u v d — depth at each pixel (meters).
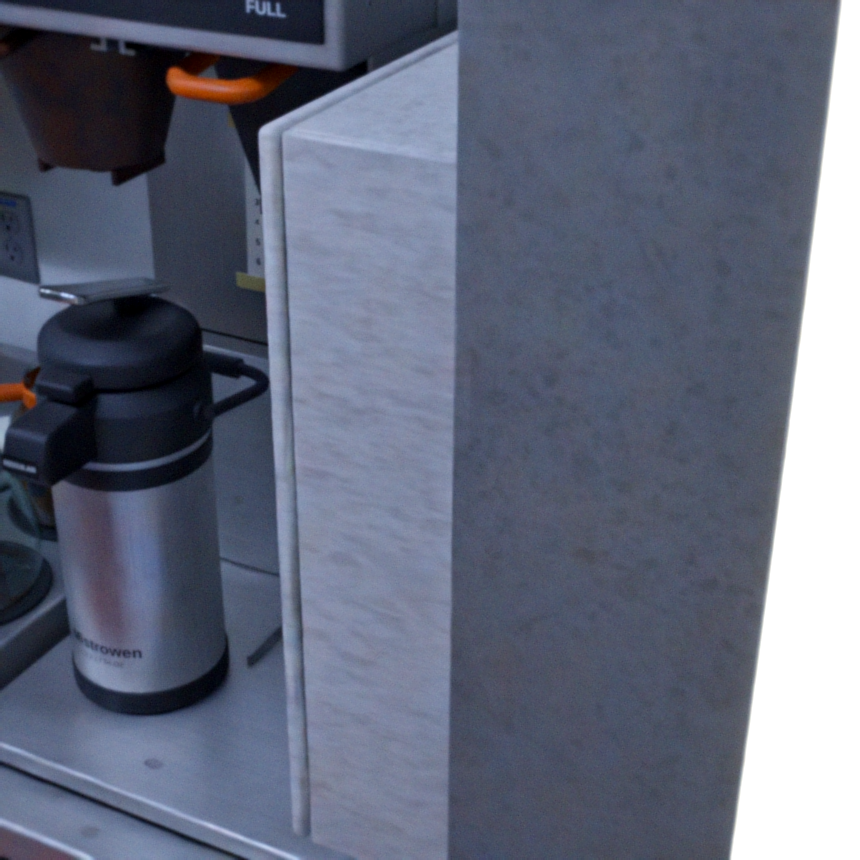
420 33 1.000
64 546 1.362
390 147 0.607
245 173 1.411
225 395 1.537
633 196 0.506
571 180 0.514
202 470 1.344
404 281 0.629
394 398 0.657
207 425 1.329
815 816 0.467
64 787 1.380
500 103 0.514
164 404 1.278
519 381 0.557
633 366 0.533
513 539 0.589
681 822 0.611
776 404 0.514
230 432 1.555
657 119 0.491
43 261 1.894
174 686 1.408
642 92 0.489
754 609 0.552
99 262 1.853
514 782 0.643
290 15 0.917
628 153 0.500
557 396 0.552
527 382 0.556
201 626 1.402
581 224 0.519
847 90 0.370
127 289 1.278
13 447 1.225
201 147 1.423
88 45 1.115
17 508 1.675
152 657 1.385
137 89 1.156
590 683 0.602
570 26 0.491
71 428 1.240
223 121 1.399
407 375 0.648
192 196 1.452
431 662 0.712
